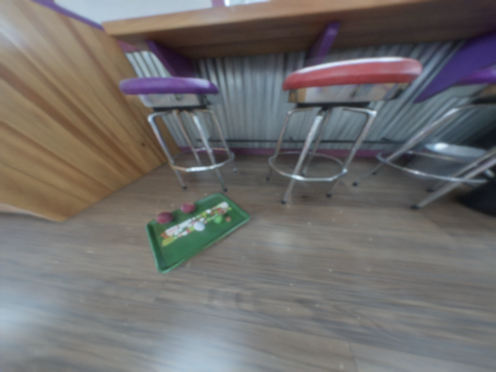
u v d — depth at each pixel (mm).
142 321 331
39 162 548
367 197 725
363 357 277
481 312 330
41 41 527
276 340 300
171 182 915
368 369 265
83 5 692
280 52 727
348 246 486
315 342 296
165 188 852
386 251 467
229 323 325
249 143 1264
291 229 557
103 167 766
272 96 924
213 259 458
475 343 289
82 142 670
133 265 448
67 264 456
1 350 297
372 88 280
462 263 428
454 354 278
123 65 819
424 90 785
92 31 669
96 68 697
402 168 575
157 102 399
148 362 279
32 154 530
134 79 363
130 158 915
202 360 279
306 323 321
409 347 287
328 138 1125
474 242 488
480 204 599
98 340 306
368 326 315
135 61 857
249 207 679
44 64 539
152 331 316
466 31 550
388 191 766
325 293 370
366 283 388
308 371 265
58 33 566
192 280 406
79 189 674
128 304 360
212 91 459
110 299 371
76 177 660
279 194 767
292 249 482
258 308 347
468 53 619
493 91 361
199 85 410
